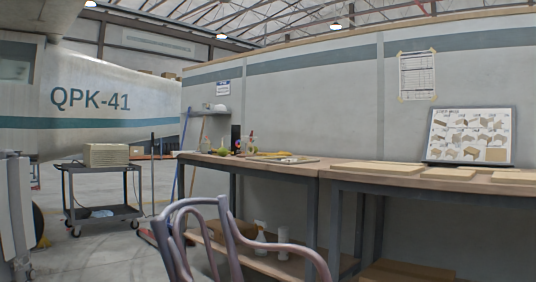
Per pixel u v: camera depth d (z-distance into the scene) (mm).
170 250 772
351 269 1714
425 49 1647
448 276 1281
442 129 1512
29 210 1483
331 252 1335
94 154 2631
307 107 2172
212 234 2062
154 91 3794
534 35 1258
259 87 2483
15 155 1350
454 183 981
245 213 2551
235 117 2660
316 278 1525
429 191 1075
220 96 2806
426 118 1641
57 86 2714
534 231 1231
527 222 1260
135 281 1826
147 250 2399
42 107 2578
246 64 2593
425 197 1083
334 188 1340
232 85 2701
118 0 8318
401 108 1738
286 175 1516
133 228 2880
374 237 1729
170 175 6762
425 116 1645
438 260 1549
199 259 2334
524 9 1280
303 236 2158
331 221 1343
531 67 1276
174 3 10039
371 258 1813
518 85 1322
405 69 1724
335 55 2035
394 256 1720
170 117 4013
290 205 2243
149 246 2495
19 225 1348
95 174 6099
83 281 1678
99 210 2954
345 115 1977
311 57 2161
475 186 934
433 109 1600
